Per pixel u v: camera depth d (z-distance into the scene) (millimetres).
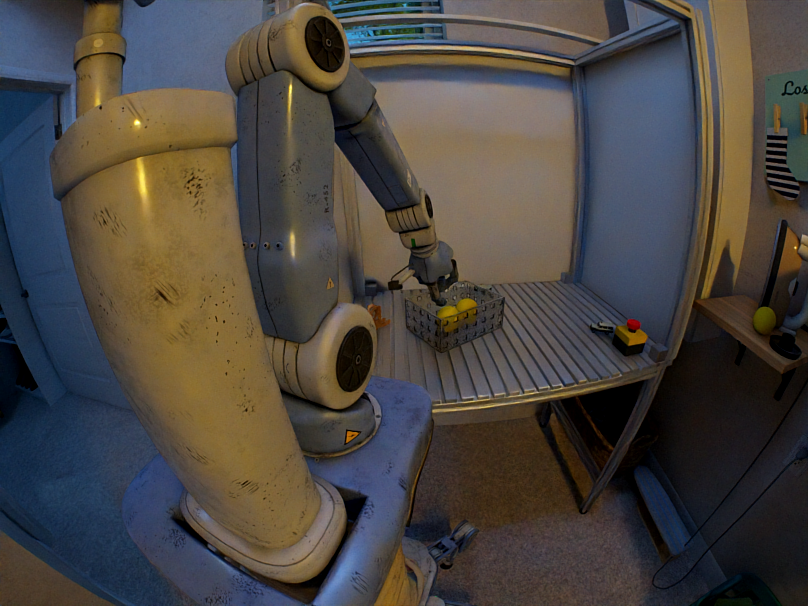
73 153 79
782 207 401
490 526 971
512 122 946
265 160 239
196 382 134
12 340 1161
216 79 944
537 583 701
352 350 318
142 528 201
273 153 234
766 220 468
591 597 584
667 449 905
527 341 792
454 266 665
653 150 614
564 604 594
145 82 912
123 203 95
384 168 417
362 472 309
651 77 523
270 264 257
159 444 166
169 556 181
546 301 1005
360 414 329
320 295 282
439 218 1078
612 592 571
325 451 323
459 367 718
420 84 900
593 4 753
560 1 773
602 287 981
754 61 342
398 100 921
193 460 150
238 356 158
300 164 243
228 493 162
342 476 304
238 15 831
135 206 98
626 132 709
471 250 1122
